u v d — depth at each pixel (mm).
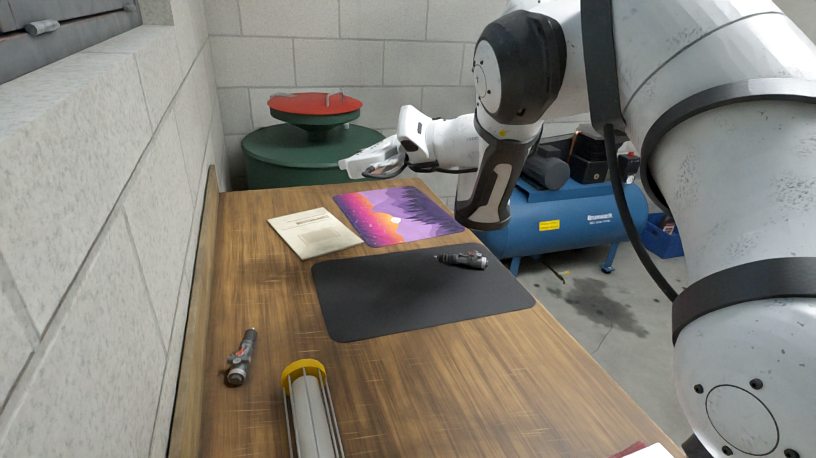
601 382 660
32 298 234
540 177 2171
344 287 834
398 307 789
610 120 307
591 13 315
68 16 482
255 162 1548
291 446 507
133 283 408
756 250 210
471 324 761
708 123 252
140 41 613
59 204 278
